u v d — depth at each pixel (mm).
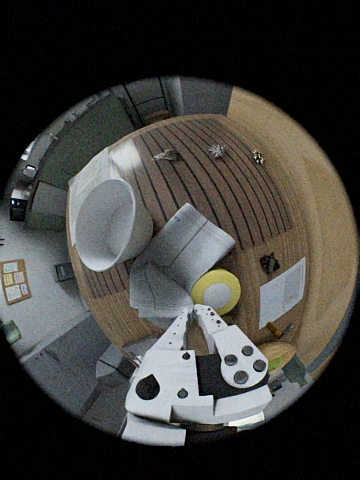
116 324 184
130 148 119
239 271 129
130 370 670
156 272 122
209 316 72
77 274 187
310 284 93
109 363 572
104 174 136
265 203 103
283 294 117
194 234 129
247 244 120
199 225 126
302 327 93
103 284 169
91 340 763
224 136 85
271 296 123
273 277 119
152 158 119
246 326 138
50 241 778
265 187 97
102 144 324
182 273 138
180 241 133
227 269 131
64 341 411
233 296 108
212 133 87
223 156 100
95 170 136
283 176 78
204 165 110
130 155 122
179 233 130
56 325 537
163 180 125
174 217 123
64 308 795
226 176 108
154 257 140
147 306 138
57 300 726
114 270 159
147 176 127
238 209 115
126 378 538
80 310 1072
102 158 130
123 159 126
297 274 105
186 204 120
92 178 139
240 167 99
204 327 66
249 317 135
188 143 103
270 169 84
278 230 105
